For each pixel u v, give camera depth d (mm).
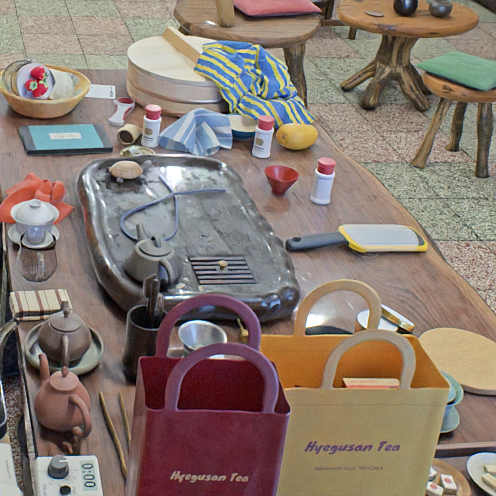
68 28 5354
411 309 1810
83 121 2452
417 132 4400
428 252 1996
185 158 2179
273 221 2062
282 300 1714
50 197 2031
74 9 5660
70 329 1563
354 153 4157
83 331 1577
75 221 2004
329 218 2091
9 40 5117
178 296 1691
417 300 1838
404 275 1912
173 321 1187
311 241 1958
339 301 1814
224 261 1797
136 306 1570
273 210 2105
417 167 4078
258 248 1875
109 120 2442
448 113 4622
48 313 1701
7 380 2694
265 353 1302
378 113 4567
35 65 2404
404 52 4593
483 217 3732
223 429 1141
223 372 1222
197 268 1797
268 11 4208
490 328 1778
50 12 5580
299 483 1264
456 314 1808
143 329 1519
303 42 4125
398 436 1249
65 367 1438
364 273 1907
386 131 4387
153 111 2304
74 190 2123
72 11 5624
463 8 4645
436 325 1772
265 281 1774
